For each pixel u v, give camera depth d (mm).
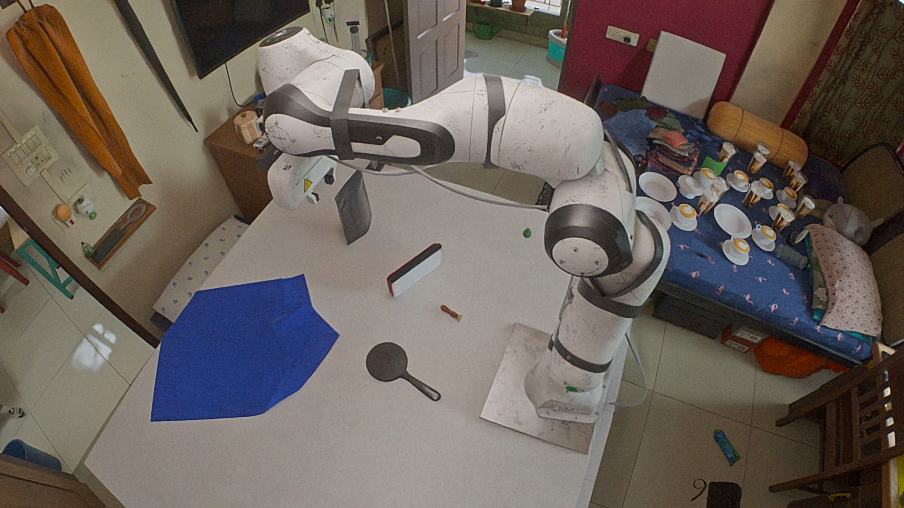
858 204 1793
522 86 434
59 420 1485
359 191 1225
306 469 887
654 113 2155
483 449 938
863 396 1082
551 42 3464
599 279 573
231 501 817
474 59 3598
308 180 663
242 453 894
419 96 2642
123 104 1142
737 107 2125
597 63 2564
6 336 1724
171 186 1509
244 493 833
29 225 928
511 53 3710
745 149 2184
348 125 437
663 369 1830
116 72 1060
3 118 730
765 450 1545
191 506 793
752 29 1862
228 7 1320
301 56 489
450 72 2966
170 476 830
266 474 869
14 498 784
